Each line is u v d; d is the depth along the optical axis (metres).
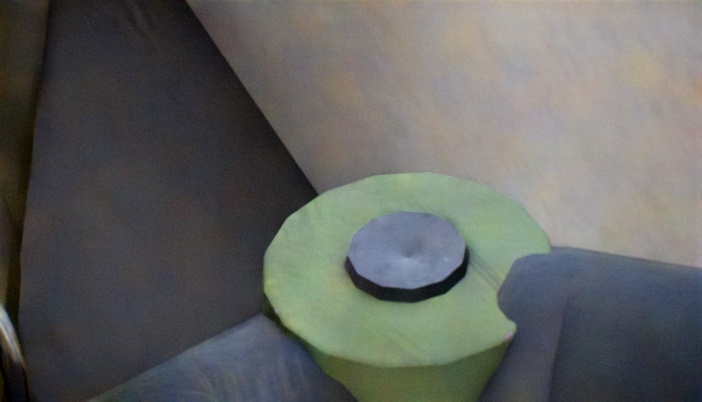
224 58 0.473
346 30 0.447
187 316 0.438
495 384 0.078
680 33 0.397
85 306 0.420
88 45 0.446
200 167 0.456
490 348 0.078
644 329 0.077
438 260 0.082
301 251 0.085
